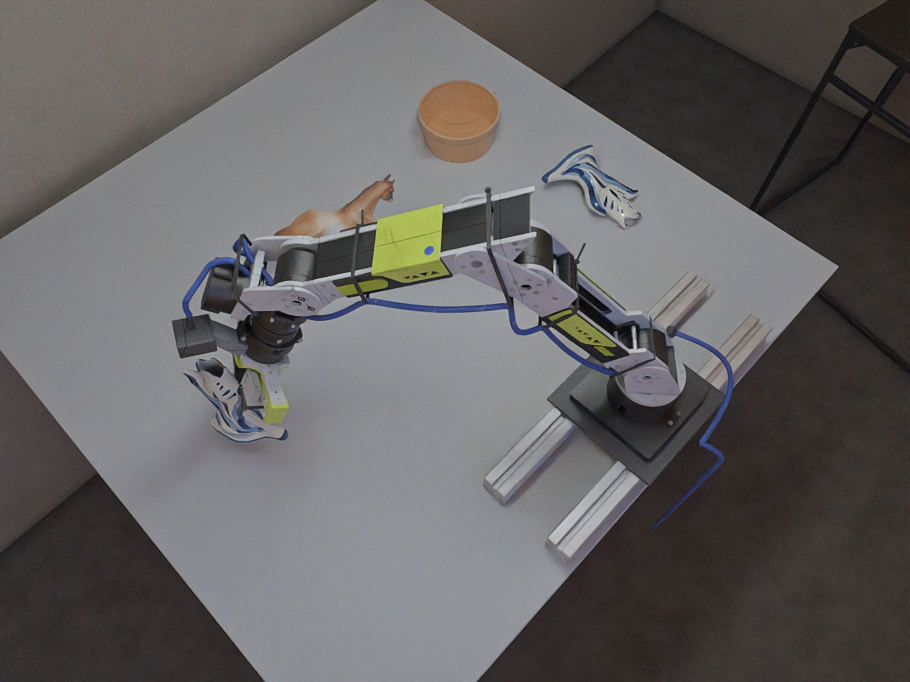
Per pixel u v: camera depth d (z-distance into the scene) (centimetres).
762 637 167.7
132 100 127.7
